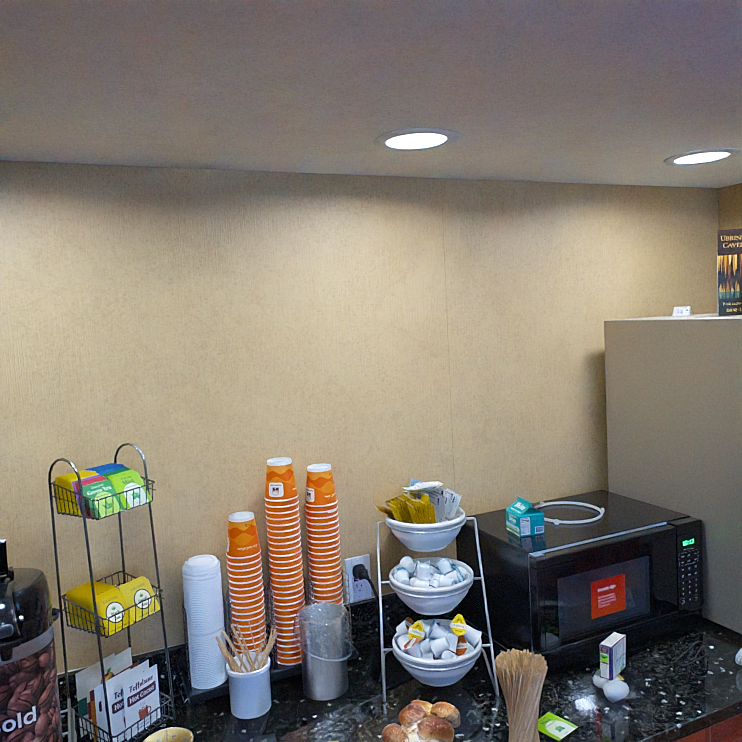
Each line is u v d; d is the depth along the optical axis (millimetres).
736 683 1512
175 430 1588
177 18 803
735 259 1822
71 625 1388
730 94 1227
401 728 1304
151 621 1587
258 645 1586
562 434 2062
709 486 1733
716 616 1747
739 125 1455
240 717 1473
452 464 1906
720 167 1919
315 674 1523
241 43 884
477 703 1483
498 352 1952
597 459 2124
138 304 1541
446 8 813
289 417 1702
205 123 1228
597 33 914
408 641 1524
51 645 1200
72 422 1497
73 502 1342
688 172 1967
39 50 875
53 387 1478
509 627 1657
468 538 1797
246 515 1609
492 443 1958
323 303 1724
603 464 2135
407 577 1615
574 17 859
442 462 1892
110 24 810
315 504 1636
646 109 1292
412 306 1830
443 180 1850
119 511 1362
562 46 953
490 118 1293
